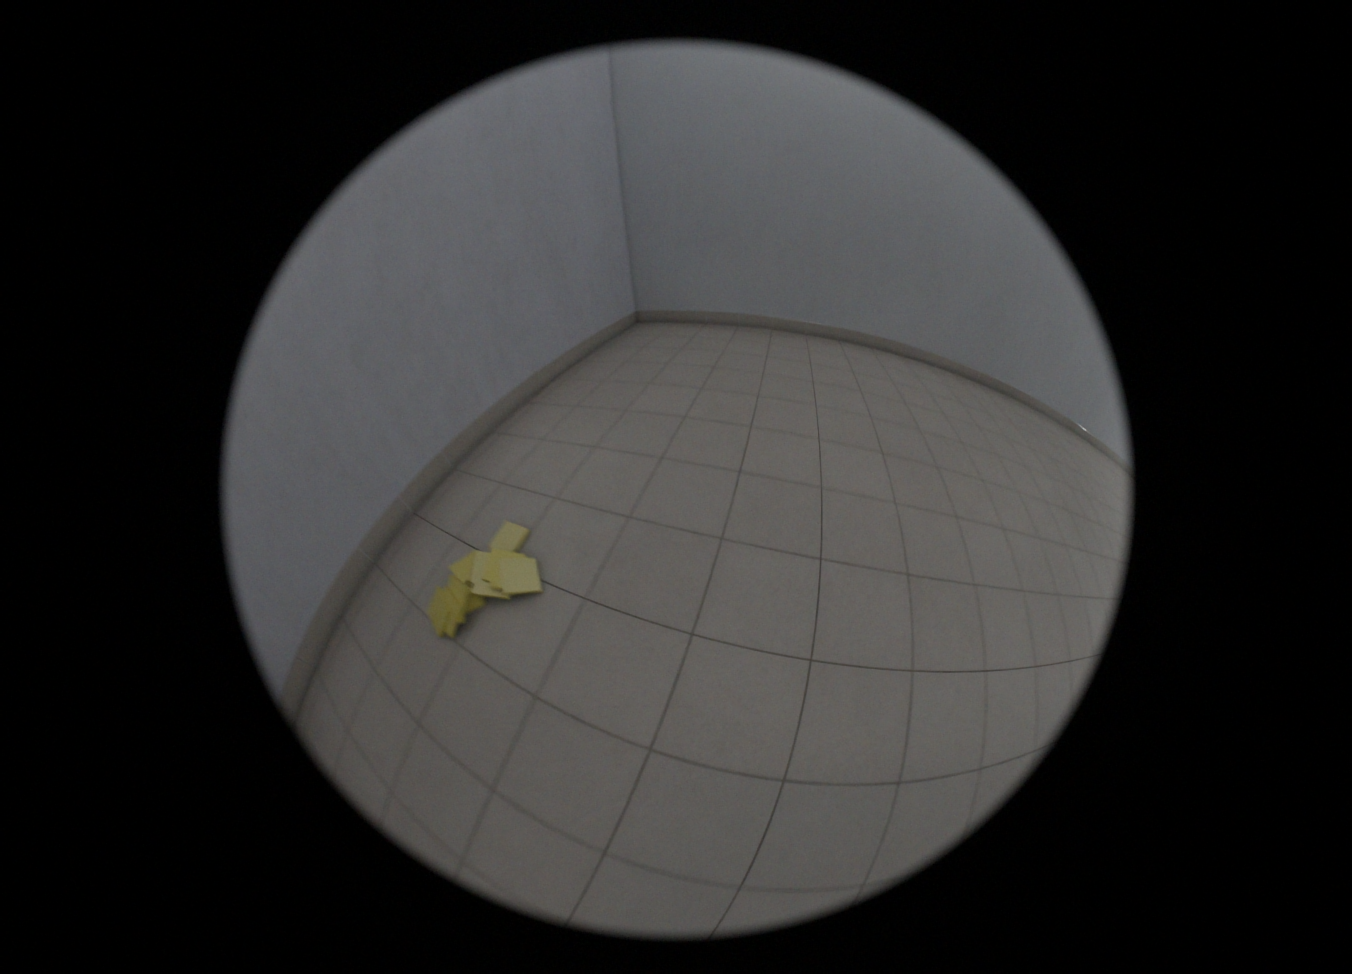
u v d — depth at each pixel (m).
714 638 0.436
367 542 0.519
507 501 0.677
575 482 0.707
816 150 0.674
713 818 0.234
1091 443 0.733
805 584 0.486
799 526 0.575
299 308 0.192
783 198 0.945
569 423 0.902
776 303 1.400
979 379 1.133
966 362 1.120
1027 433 0.793
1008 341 0.871
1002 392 1.085
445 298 0.586
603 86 0.491
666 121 0.718
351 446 0.447
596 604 0.487
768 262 1.240
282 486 0.262
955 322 1.008
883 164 0.587
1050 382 0.807
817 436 0.780
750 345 1.312
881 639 0.392
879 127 0.419
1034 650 0.260
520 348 0.950
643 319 1.721
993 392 1.079
